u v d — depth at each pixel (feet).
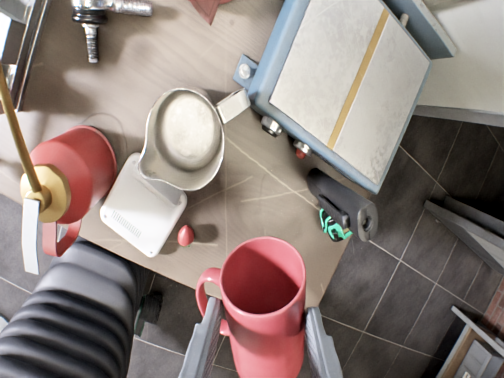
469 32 1.091
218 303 0.684
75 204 0.781
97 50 0.897
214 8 0.920
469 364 5.780
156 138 0.994
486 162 5.493
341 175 1.317
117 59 0.948
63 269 1.795
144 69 0.982
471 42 1.132
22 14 0.747
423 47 1.198
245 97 0.811
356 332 5.577
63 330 1.539
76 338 1.515
